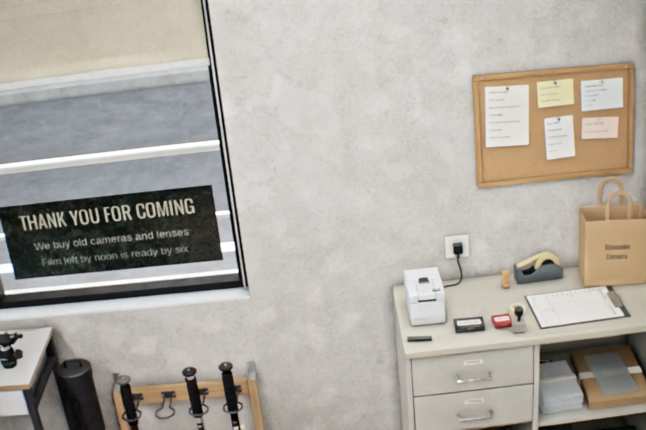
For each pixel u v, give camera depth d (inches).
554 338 123.05
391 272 138.99
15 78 128.33
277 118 129.36
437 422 128.41
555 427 139.06
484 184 133.23
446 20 124.47
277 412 148.30
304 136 130.47
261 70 126.65
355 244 137.08
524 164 132.42
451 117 129.83
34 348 135.28
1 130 343.34
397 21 124.41
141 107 348.99
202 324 141.73
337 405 148.02
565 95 128.43
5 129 343.85
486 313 129.94
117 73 128.18
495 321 126.43
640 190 134.74
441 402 127.10
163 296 142.44
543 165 132.54
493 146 130.97
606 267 131.84
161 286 142.97
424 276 131.20
